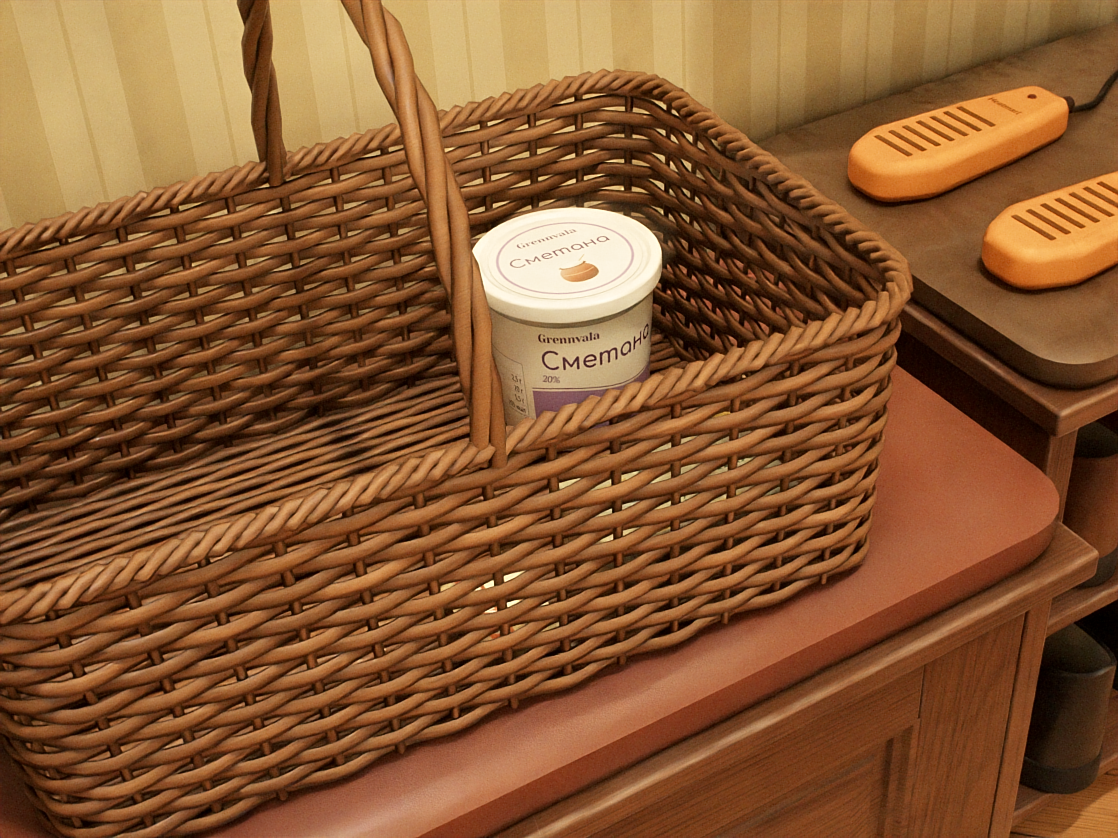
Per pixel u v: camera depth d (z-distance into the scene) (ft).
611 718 2.225
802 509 2.229
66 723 1.849
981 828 3.032
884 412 2.229
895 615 2.416
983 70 3.643
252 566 1.834
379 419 2.744
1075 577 2.582
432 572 1.961
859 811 2.782
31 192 2.767
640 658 2.282
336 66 2.943
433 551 1.957
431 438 2.684
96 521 2.557
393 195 2.610
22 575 2.470
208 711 1.934
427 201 1.751
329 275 2.627
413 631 2.018
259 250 2.555
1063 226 2.889
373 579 1.923
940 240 3.061
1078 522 3.202
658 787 2.284
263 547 1.831
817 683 2.396
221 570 1.806
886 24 3.579
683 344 2.881
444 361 2.898
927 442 2.618
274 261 2.575
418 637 2.025
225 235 2.519
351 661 2.001
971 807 2.966
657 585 2.192
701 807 2.502
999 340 2.873
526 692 2.198
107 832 1.983
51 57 2.662
